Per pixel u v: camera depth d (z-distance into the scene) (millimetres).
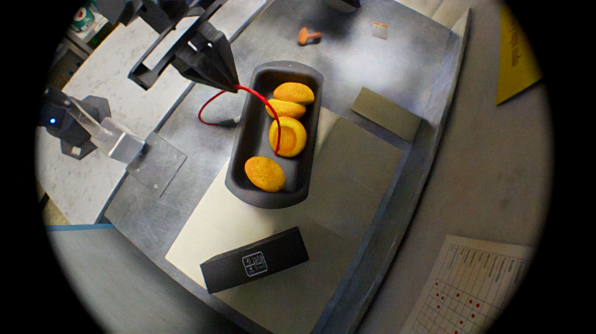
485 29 316
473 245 151
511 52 209
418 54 455
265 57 443
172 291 313
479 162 203
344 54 448
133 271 293
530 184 128
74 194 438
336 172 373
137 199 355
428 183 292
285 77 363
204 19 203
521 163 146
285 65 349
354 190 364
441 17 740
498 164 173
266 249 272
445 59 427
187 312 287
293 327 300
